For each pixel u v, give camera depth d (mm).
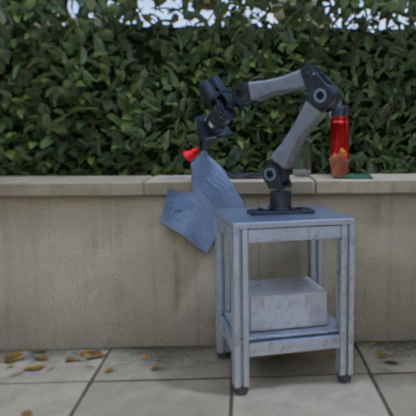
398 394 1704
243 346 1671
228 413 1592
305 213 1797
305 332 1738
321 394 1701
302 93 2424
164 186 1969
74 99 2357
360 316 2101
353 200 2047
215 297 2058
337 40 2429
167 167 2376
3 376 1827
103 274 2022
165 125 2523
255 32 2324
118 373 1849
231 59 2507
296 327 1772
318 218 1710
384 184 2017
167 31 2464
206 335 2072
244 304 1656
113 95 2494
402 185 2022
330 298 2085
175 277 2040
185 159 2546
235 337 1661
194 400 1666
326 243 2060
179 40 2419
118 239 2011
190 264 2038
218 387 1750
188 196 1962
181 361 1941
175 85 2374
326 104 1679
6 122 2342
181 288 2046
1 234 1983
